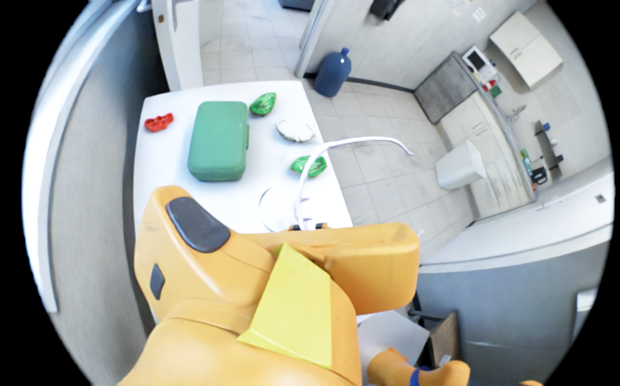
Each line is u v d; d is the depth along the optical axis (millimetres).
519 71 1116
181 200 71
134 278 416
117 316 257
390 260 109
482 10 943
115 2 213
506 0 697
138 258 67
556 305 336
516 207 1402
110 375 117
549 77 862
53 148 113
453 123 1980
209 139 386
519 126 1496
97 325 170
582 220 368
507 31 1007
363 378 536
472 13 1018
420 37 1409
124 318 283
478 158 1621
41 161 87
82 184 246
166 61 354
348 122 1694
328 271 114
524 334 466
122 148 474
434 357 769
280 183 493
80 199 234
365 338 603
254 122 524
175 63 377
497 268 706
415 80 2126
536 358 327
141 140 384
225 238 71
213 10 1172
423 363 1133
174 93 460
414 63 1799
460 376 282
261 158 496
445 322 873
